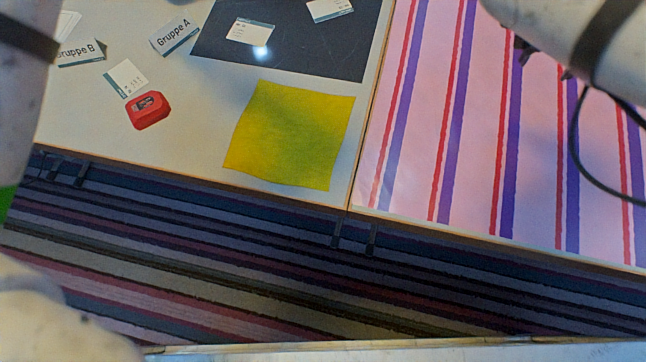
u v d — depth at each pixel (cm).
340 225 144.2
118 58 92.0
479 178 73.8
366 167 76.2
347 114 81.5
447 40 88.2
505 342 115.3
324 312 134.8
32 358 19.0
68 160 166.0
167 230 150.8
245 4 96.7
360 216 74.5
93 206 156.9
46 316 21.8
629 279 70.2
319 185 75.1
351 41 89.7
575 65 27.3
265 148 79.3
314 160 77.5
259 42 91.0
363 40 89.6
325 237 145.9
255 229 148.8
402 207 72.3
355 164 76.7
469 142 77.1
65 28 96.8
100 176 162.5
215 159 79.0
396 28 90.6
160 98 82.3
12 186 27.2
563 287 133.6
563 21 26.4
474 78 83.4
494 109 79.9
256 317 135.5
